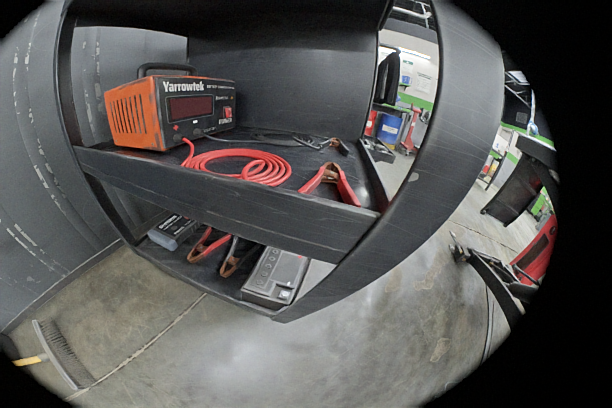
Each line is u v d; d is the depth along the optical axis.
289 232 0.101
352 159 0.229
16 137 0.166
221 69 0.328
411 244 0.064
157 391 0.136
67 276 0.381
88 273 0.456
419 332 0.246
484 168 2.792
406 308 0.355
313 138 0.322
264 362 0.272
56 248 0.347
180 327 0.359
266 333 0.359
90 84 0.276
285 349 0.309
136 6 0.093
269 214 0.099
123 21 0.124
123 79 0.350
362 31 0.154
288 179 0.164
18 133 0.168
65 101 0.157
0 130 0.112
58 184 0.327
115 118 0.212
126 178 0.152
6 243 0.175
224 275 0.360
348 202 0.123
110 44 0.231
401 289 0.432
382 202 0.122
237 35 0.252
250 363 0.270
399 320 0.322
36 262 0.272
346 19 0.145
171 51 0.403
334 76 0.253
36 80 0.134
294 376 0.221
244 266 0.399
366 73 0.219
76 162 0.213
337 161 0.215
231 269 0.372
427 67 1.271
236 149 0.225
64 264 0.375
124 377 0.149
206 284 0.349
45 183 0.288
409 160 1.881
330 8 0.125
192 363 0.255
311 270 0.559
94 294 0.388
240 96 0.362
